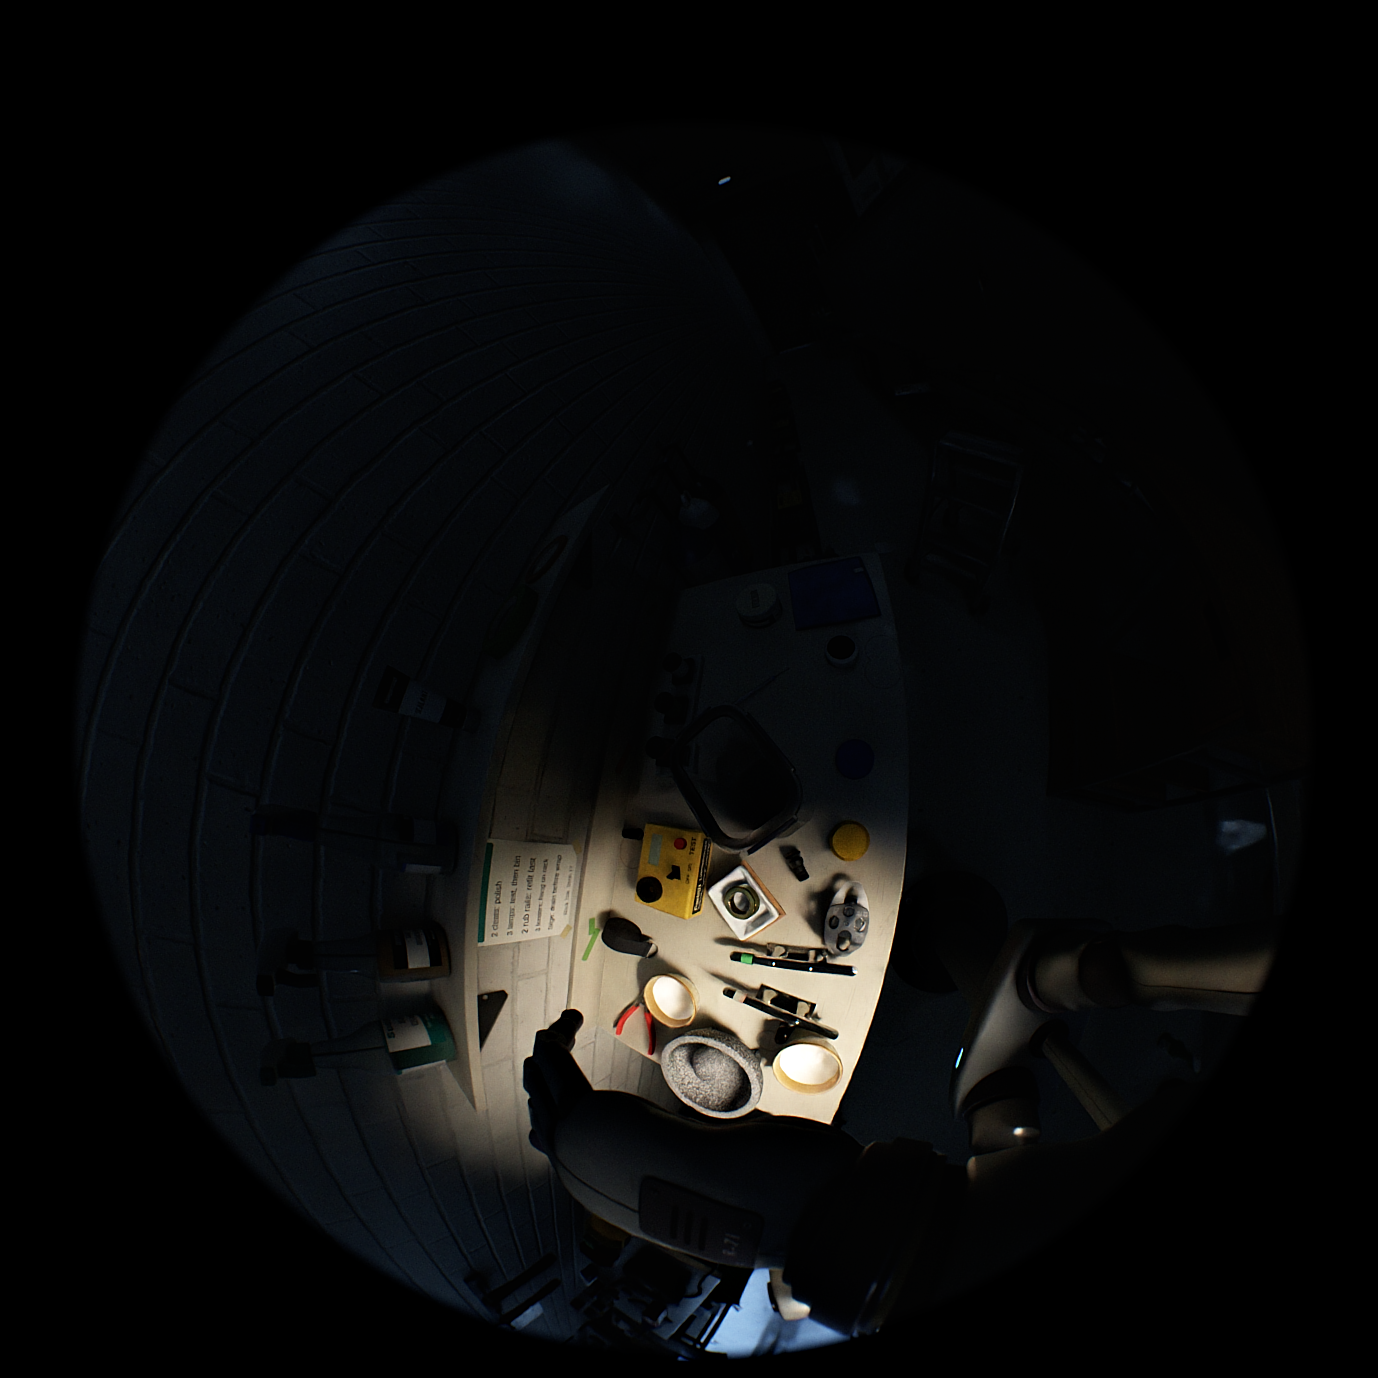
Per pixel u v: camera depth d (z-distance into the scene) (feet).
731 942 1.627
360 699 0.859
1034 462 2.928
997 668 3.290
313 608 0.613
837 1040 1.100
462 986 0.760
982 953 1.570
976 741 3.290
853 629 1.827
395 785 1.005
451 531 1.120
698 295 3.705
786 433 7.539
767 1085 1.136
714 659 2.345
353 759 0.833
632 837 2.092
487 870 1.385
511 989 1.357
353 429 0.460
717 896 1.643
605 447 1.984
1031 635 3.002
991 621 3.448
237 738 0.368
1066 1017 0.523
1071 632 2.551
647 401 2.390
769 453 7.547
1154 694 0.976
